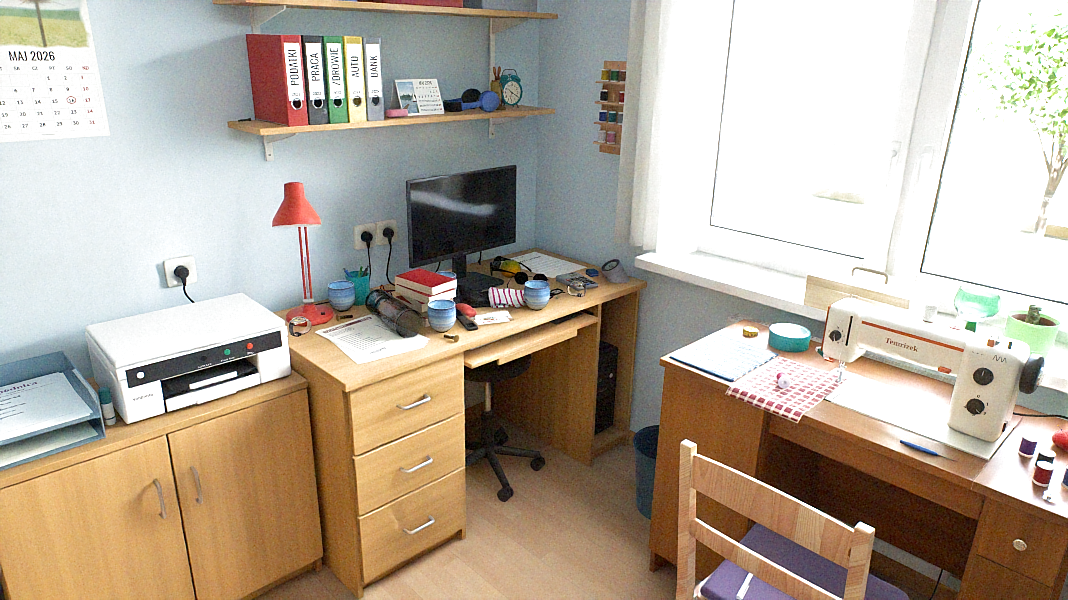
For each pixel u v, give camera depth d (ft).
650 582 7.280
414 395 6.714
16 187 5.849
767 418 5.980
